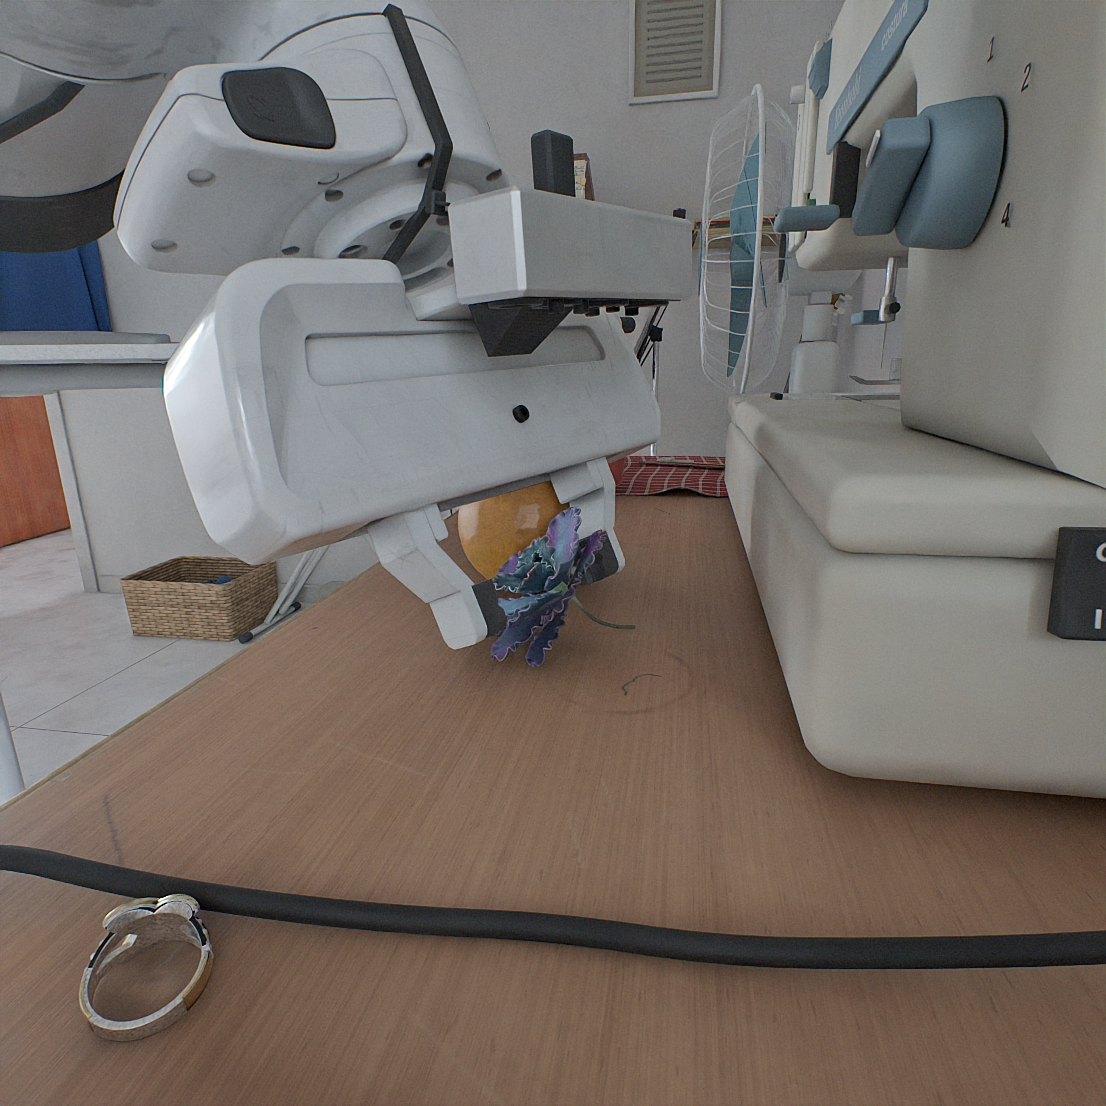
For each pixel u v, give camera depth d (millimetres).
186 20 206
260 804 175
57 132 216
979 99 165
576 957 128
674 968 126
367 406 203
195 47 216
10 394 2227
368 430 201
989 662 150
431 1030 115
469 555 326
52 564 3214
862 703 158
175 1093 105
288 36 211
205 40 215
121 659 2141
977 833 160
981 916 136
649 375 2187
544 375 264
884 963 120
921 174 171
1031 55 150
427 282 284
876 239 392
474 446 229
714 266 2068
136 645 2249
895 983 122
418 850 157
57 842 162
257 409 174
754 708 219
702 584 342
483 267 178
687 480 632
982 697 152
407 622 298
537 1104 103
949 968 119
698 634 279
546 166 188
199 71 176
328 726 212
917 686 154
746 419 360
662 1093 104
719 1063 108
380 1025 116
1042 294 142
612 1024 115
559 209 179
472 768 189
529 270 173
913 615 150
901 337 1428
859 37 313
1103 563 135
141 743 204
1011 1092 103
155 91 228
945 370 194
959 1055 109
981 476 145
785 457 217
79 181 241
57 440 2641
